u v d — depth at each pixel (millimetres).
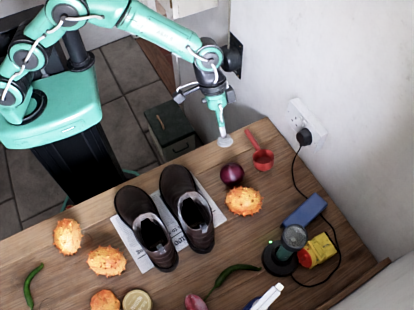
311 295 865
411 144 629
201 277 901
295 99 951
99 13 612
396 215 759
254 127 1161
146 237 924
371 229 882
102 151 1347
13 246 944
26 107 864
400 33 538
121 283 893
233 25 1118
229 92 828
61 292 876
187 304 823
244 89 1273
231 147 1120
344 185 927
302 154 1081
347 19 644
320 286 877
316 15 726
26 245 947
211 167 1083
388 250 841
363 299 550
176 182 982
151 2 2649
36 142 878
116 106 2393
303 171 1068
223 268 914
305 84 896
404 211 725
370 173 795
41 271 906
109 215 1001
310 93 894
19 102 790
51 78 934
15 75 722
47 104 881
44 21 617
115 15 617
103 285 890
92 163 1382
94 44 2708
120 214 969
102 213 1004
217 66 752
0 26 798
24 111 853
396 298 357
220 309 855
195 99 1934
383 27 568
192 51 710
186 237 917
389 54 585
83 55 927
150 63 2627
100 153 1345
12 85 742
